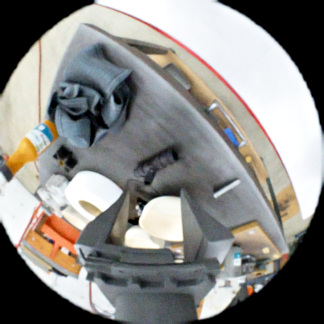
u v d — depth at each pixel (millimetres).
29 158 195
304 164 168
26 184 3363
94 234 81
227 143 208
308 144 145
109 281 61
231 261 316
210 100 730
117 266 60
